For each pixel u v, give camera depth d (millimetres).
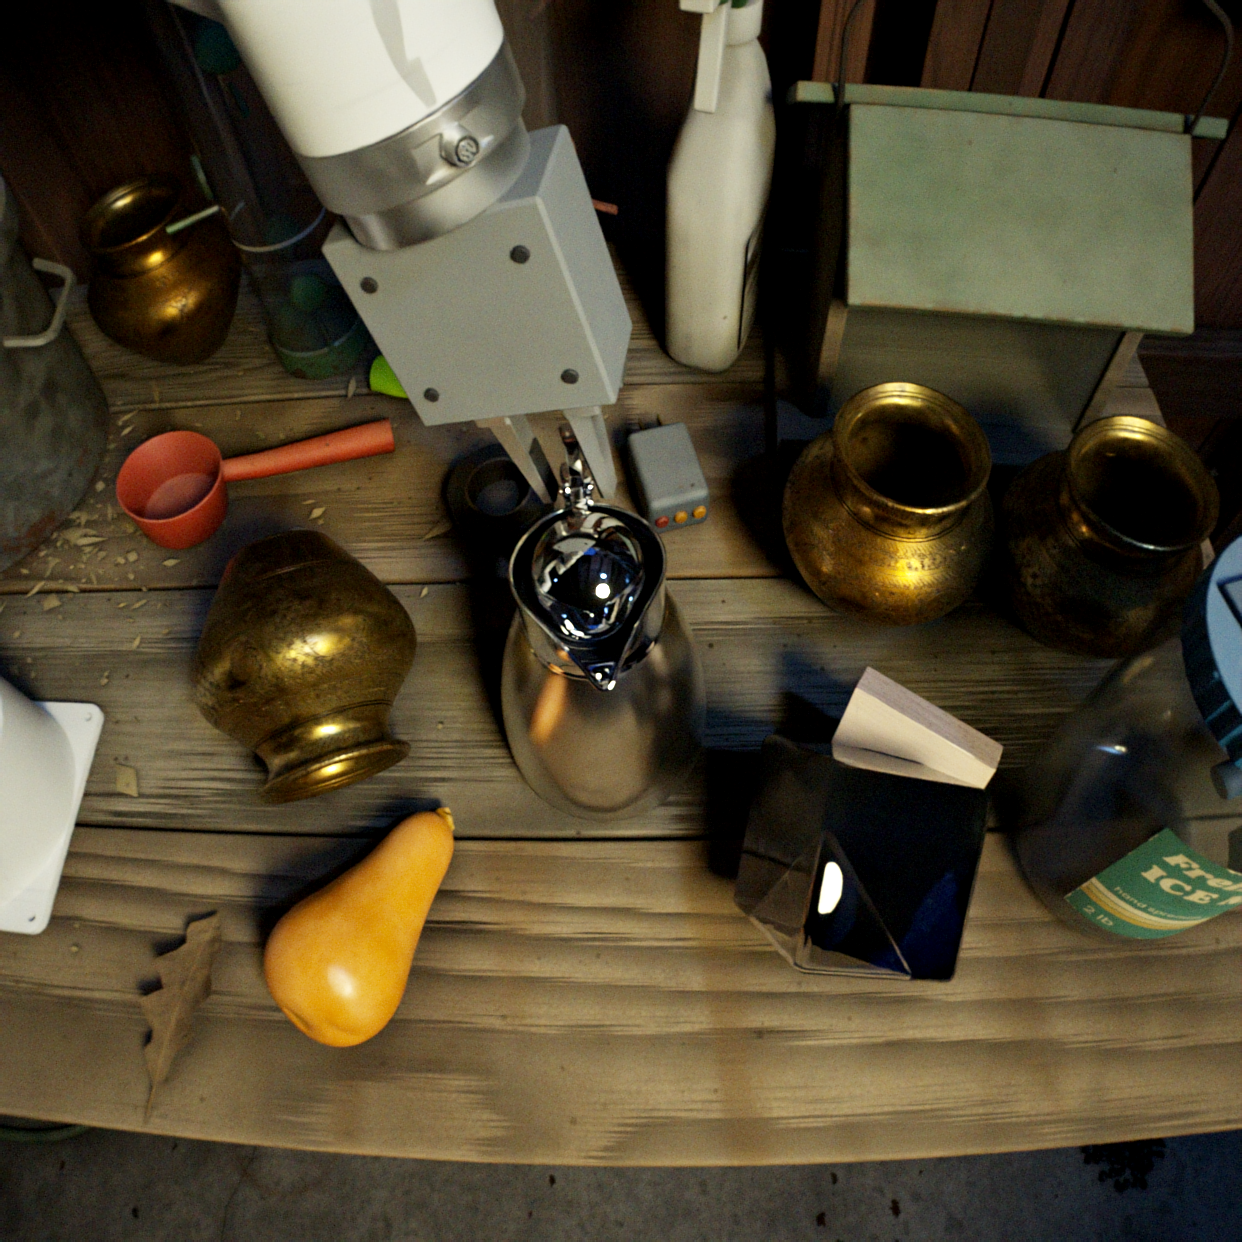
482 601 521
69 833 456
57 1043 404
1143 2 582
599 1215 1047
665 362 608
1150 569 404
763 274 598
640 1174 1069
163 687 501
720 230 500
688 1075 394
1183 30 596
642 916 430
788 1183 1056
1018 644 493
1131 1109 373
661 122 687
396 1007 389
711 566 526
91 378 584
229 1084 395
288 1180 1072
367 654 404
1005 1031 395
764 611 510
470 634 510
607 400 326
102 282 553
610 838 456
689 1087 391
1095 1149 1044
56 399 527
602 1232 1037
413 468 571
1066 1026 394
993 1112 378
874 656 494
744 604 513
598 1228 1040
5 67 590
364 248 284
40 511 539
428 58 222
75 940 429
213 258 572
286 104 227
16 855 422
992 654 491
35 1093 392
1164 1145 1037
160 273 550
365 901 386
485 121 245
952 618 503
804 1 574
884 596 428
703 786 462
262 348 635
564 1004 411
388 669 421
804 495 450
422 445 580
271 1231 1041
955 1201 1033
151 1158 1083
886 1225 1025
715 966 417
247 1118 388
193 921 434
